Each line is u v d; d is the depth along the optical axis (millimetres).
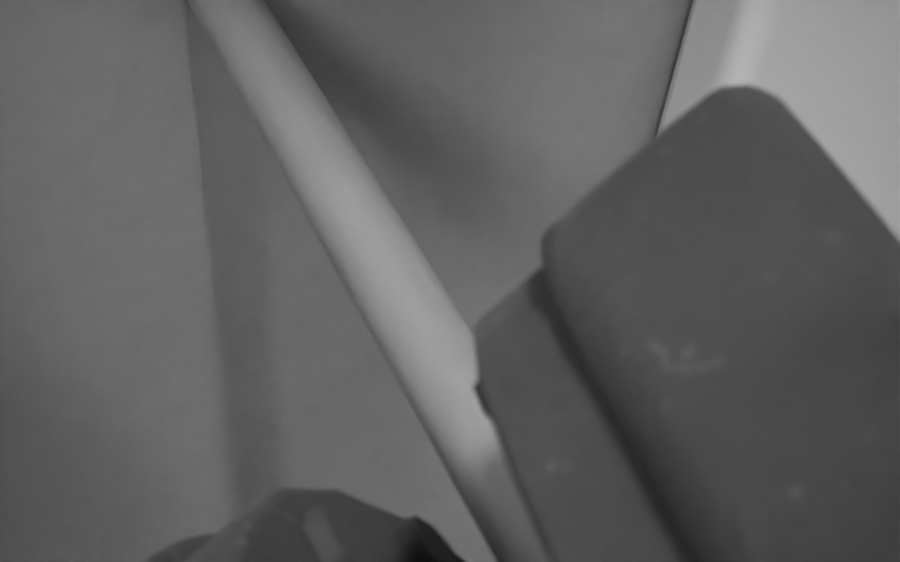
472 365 78
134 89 112
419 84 119
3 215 114
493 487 72
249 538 56
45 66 109
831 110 122
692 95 122
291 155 93
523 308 52
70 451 127
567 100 124
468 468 74
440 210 126
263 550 56
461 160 124
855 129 124
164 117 114
